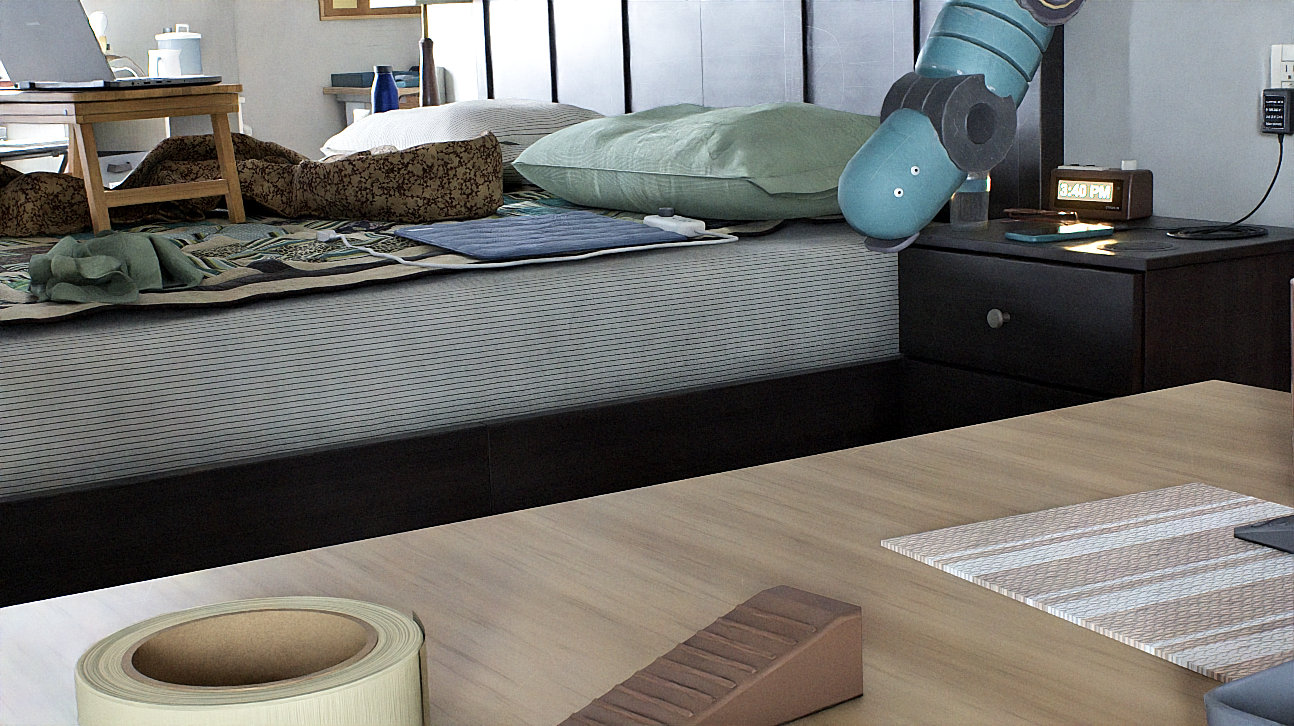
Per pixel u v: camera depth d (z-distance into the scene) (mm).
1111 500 841
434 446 2633
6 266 3021
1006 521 813
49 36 3422
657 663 605
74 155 3909
